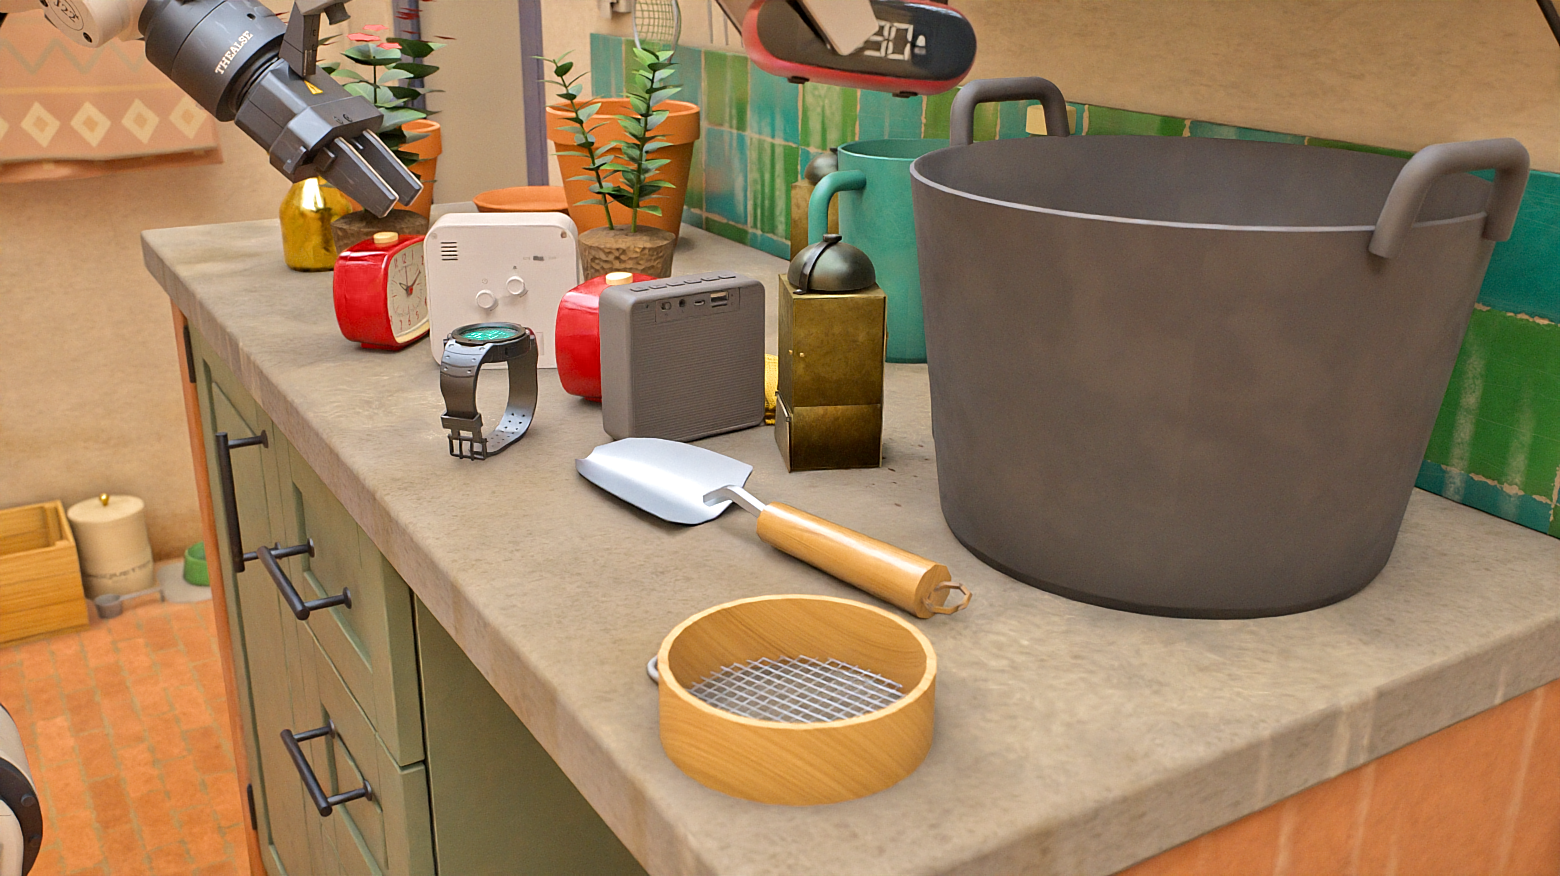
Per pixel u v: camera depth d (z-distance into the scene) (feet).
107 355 8.715
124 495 8.904
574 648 2.165
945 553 2.515
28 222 8.271
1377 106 2.799
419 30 7.964
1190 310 2.036
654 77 3.674
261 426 4.175
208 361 4.820
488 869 3.606
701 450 2.779
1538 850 2.617
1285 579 2.244
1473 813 2.435
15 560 8.017
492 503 2.713
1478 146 1.968
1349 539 2.258
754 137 4.814
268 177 8.908
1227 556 2.210
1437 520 2.683
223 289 4.308
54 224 8.346
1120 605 2.297
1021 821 1.756
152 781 6.871
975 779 1.839
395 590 3.242
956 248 2.260
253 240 4.995
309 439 3.218
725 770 1.790
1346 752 2.091
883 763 1.800
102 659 8.014
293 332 3.854
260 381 3.610
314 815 4.546
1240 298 2.015
